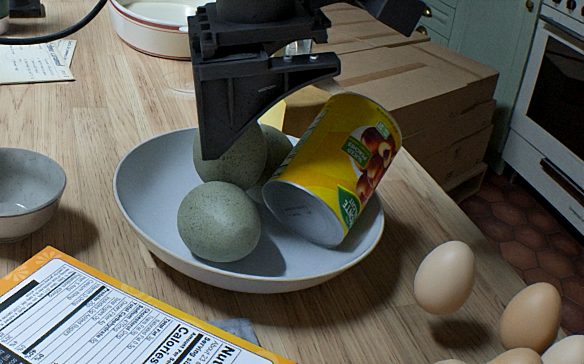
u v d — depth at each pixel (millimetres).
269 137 487
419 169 581
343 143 419
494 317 371
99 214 505
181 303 408
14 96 717
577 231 1674
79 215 503
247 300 410
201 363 278
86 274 340
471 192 1910
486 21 2064
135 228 407
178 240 459
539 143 1762
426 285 334
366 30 2033
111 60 836
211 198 413
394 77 1619
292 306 402
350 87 1529
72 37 920
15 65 797
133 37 864
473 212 1827
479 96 1734
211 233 400
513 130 1930
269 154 479
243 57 384
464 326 367
